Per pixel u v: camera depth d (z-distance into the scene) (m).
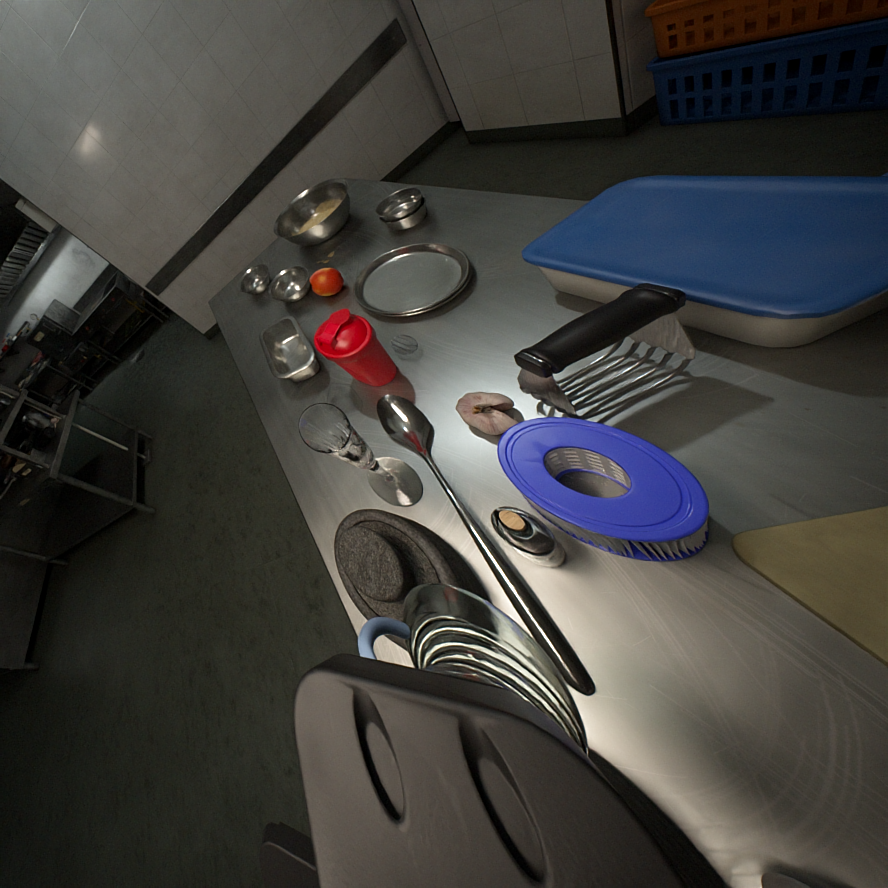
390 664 0.065
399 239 0.641
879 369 0.226
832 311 0.214
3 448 1.519
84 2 1.417
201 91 1.626
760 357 0.264
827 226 0.233
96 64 1.543
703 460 0.257
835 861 0.165
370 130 1.768
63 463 3.523
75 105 1.633
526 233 0.461
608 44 0.975
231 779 0.938
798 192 0.252
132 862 1.005
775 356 0.259
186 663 1.233
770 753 0.188
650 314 0.254
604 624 0.249
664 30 0.899
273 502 1.342
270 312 0.838
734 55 0.829
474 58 1.309
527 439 0.292
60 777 1.364
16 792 1.492
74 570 2.173
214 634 1.215
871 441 0.215
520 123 1.370
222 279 2.268
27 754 1.571
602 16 0.939
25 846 1.306
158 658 1.334
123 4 1.427
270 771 0.885
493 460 0.351
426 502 0.374
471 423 0.367
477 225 0.527
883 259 0.210
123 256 2.128
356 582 0.294
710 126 0.959
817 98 0.825
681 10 0.849
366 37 1.535
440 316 0.487
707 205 0.286
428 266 0.544
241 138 1.758
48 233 3.453
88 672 1.575
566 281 0.365
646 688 0.224
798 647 0.198
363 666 0.060
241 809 0.886
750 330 0.258
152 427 2.480
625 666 0.234
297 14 1.475
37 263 3.845
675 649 0.224
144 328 4.093
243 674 1.067
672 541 0.222
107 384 3.935
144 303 3.848
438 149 1.813
